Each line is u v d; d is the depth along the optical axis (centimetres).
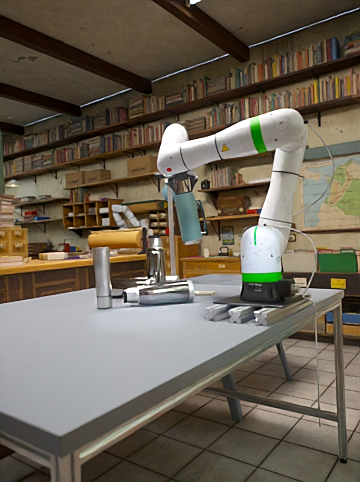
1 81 522.6
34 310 165.0
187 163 146.4
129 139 554.7
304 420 225.0
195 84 478.0
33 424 60.9
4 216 402.3
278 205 149.3
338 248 408.2
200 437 211.4
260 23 407.9
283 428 217.0
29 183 723.4
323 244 417.0
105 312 152.8
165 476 178.4
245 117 443.1
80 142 636.8
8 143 721.4
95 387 75.0
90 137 616.6
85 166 632.0
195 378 84.5
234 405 229.1
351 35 375.0
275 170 150.6
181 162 146.7
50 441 58.3
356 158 392.7
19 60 465.3
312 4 377.9
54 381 79.3
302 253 381.9
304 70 398.7
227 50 430.7
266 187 452.2
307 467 180.2
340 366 180.9
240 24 408.0
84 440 60.3
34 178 713.8
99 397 70.1
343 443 181.4
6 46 431.1
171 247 235.1
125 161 580.2
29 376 83.0
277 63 416.7
